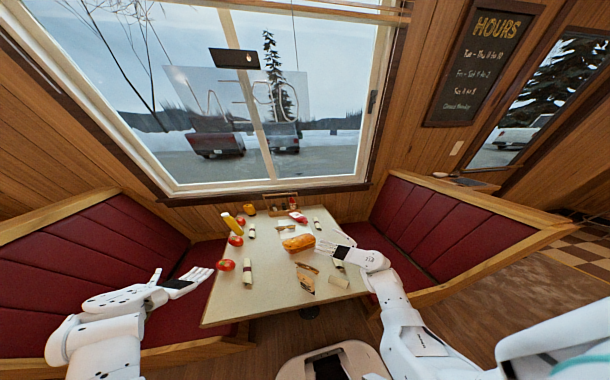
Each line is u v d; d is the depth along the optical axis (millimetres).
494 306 1303
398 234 1259
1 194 880
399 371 274
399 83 871
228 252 865
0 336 465
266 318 1242
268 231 1036
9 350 470
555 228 527
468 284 920
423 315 1248
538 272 1597
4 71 594
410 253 1184
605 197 2219
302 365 723
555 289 1430
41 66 602
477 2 691
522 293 1401
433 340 322
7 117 678
